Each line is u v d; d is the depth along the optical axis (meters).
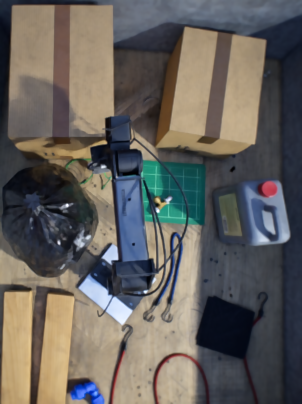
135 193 0.607
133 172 0.621
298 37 1.017
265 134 1.104
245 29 0.996
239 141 0.895
